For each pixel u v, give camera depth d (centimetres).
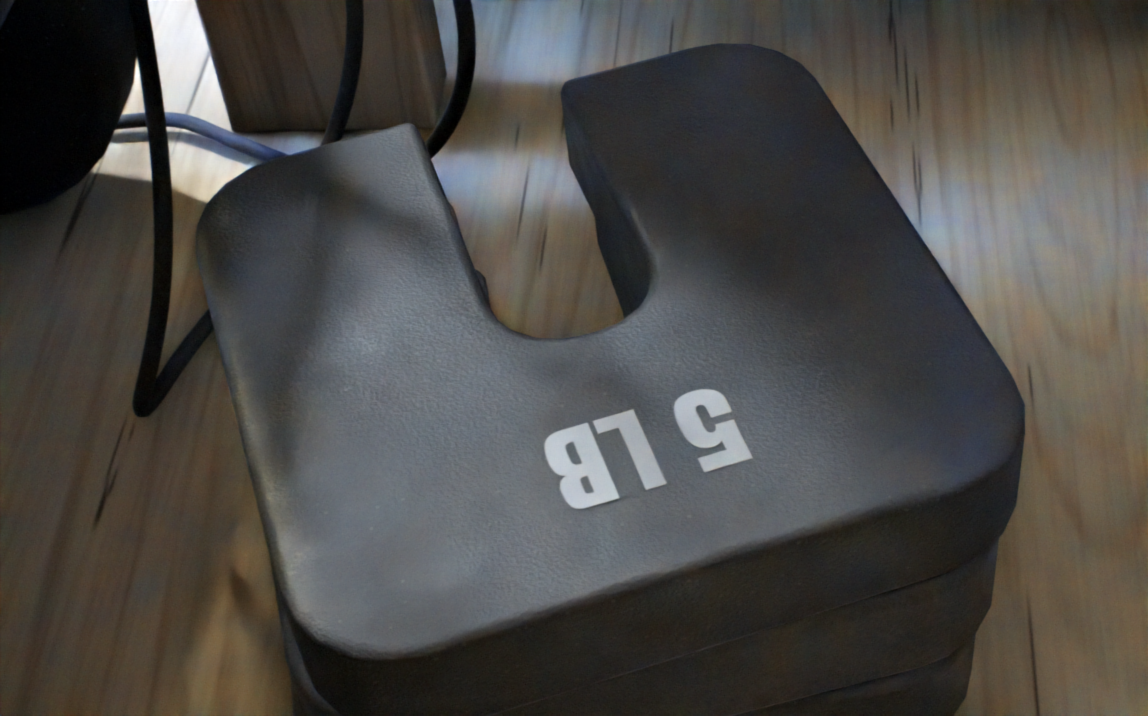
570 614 43.5
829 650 47.8
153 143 61.7
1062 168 73.3
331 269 51.9
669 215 52.2
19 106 72.0
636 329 49.2
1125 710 56.3
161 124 61.4
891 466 45.3
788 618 46.3
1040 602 59.4
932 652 49.0
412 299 50.8
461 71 67.1
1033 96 76.5
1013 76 77.5
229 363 49.9
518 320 70.3
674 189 52.9
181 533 64.7
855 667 48.6
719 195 52.5
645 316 49.5
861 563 45.6
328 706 46.5
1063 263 69.7
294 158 55.4
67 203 77.6
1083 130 74.7
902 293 49.2
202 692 60.0
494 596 43.7
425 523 45.4
